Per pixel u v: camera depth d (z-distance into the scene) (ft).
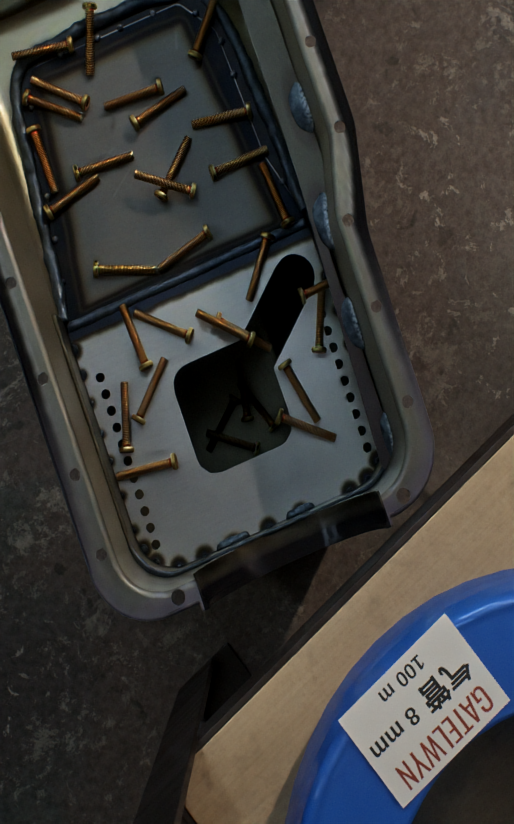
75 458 2.227
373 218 2.905
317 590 2.877
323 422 2.537
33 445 2.889
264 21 2.374
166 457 2.535
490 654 1.830
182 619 2.875
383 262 2.902
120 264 2.549
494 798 2.048
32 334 2.235
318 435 2.520
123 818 2.860
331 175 2.254
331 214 2.309
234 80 2.561
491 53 2.918
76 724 2.868
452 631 1.827
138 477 2.534
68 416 2.236
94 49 2.564
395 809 1.822
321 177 2.381
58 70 2.562
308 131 2.377
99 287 2.547
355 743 1.822
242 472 2.534
